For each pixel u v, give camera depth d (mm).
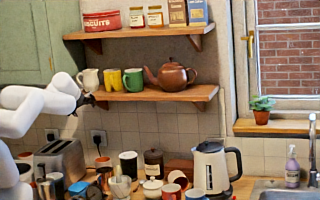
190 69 2040
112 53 2263
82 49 2282
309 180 1992
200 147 1994
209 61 2113
